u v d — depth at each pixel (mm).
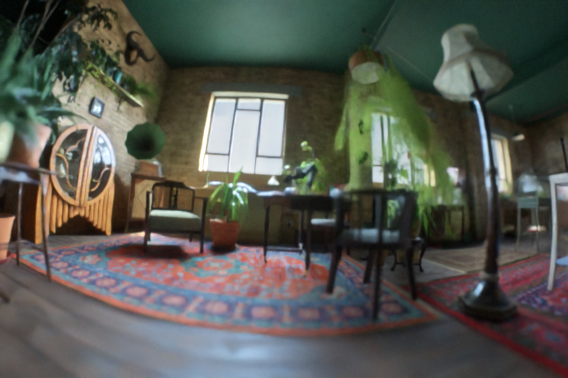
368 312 990
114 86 2199
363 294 1254
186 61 3633
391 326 818
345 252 2752
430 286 1268
